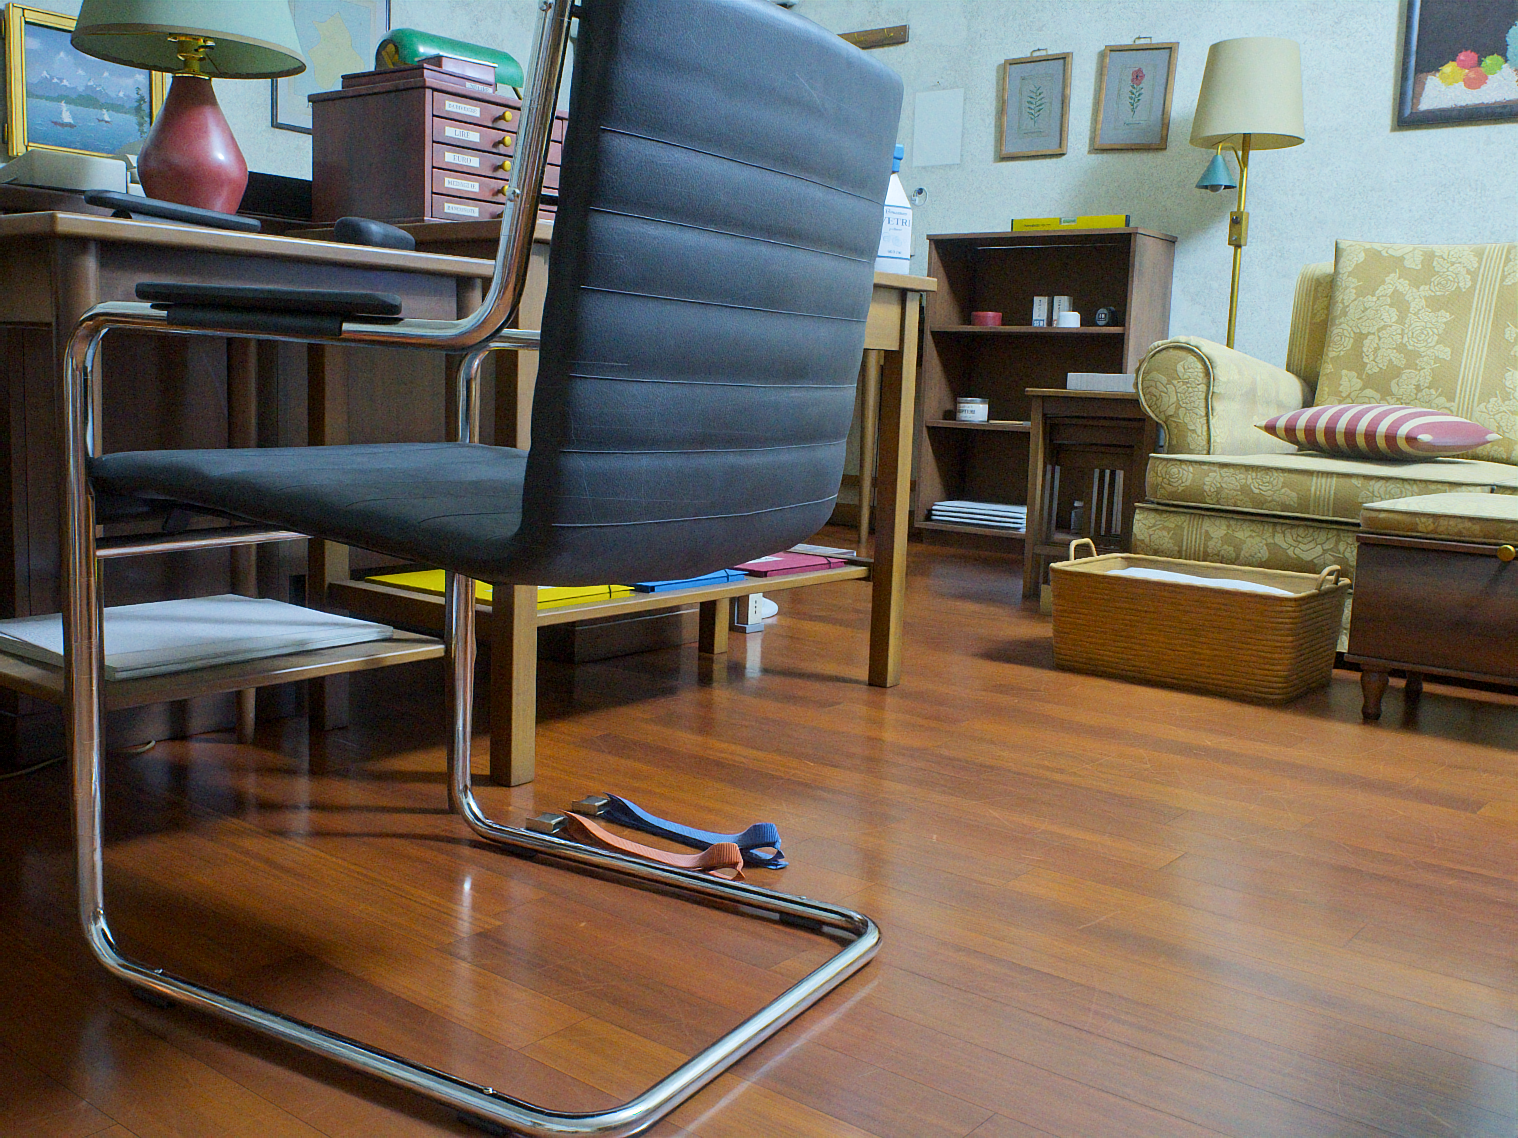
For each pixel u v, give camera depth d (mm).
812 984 1273
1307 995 1349
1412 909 1588
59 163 1908
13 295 1417
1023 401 4998
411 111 1950
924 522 4950
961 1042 1226
